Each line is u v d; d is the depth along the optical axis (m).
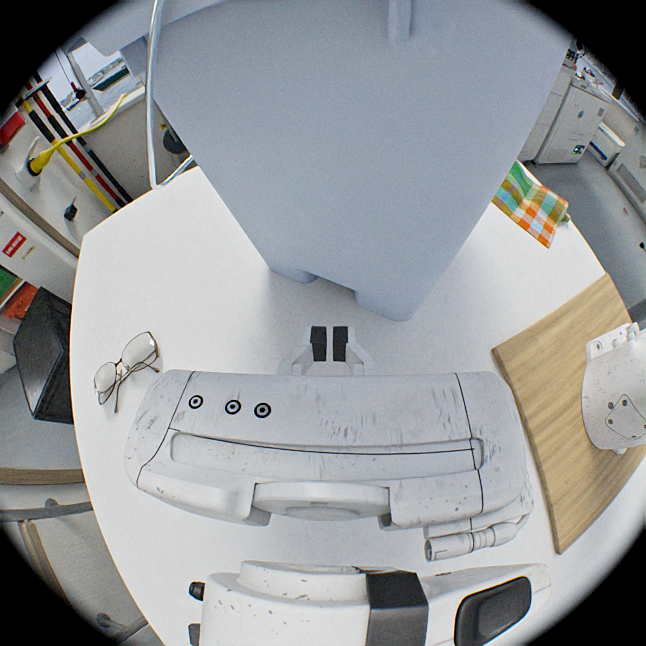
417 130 0.087
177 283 0.356
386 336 0.302
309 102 0.095
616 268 1.062
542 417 0.236
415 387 0.124
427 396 0.120
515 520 0.207
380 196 0.136
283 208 0.192
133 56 0.066
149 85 0.069
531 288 0.304
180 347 0.321
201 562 0.222
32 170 0.472
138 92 0.815
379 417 0.114
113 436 0.285
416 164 0.105
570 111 0.865
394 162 0.110
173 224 0.401
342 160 0.123
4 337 1.012
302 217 0.193
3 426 1.064
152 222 0.412
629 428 0.150
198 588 0.065
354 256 0.213
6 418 1.088
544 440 0.226
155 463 0.094
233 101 0.105
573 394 0.237
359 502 0.079
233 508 0.082
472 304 0.305
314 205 0.172
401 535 0.223
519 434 0.098
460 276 0.319
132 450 0.094
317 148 0.122
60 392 0.775
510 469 0.087
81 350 0.338
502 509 0.084
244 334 0.319
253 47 0.071
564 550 0.161
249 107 0.107
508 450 0.093
